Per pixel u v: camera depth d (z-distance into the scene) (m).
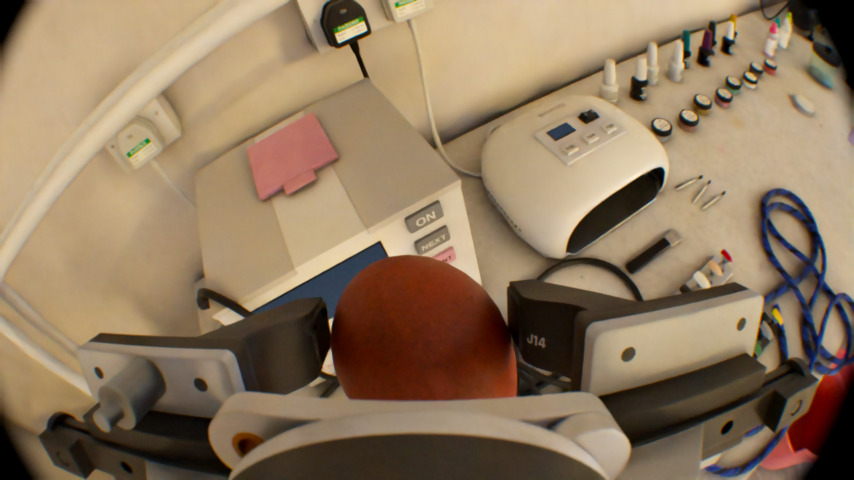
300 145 0.384
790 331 0.329
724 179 0.476
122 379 0.055
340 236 0.316
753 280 0.383
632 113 0.588
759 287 0.375
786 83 0.558
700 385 0.059
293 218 0.339
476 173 0.573
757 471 0.715
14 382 0.504
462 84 0.594
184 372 0.064
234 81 0.437
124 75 0.355
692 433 0.054
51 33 0.262
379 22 0.434
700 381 0.060
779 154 0.471
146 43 0.346
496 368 0.119
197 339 0.072
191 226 0.542
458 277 0.130
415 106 0.587
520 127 0.493
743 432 0.057
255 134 0.501
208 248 0.343
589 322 0.067
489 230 0.521
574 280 0.454
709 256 0.421
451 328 0.115
